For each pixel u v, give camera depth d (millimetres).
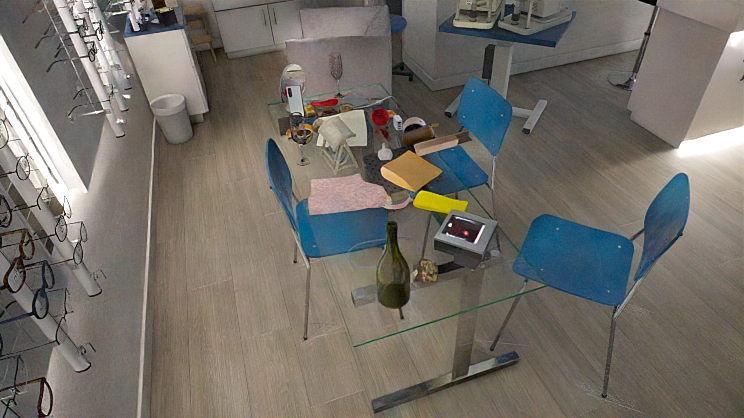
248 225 2784
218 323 2245
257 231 2738
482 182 2239
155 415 1908
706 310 2160
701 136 3098
